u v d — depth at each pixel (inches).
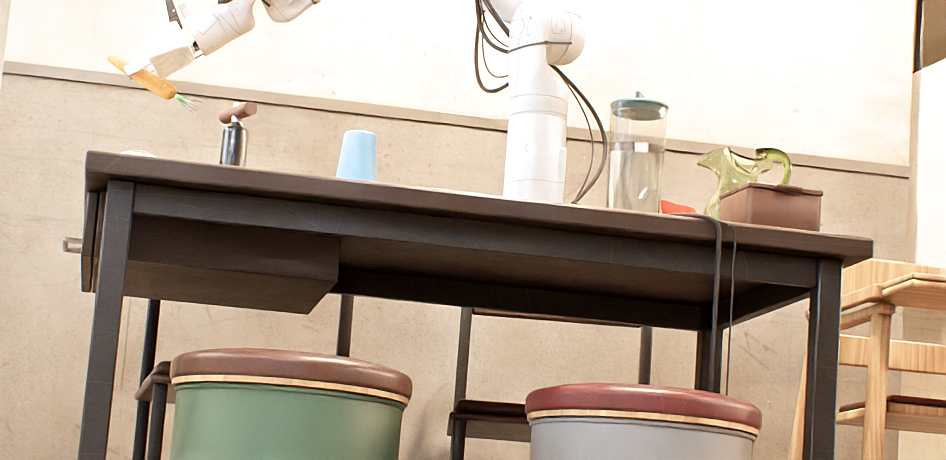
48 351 153.71
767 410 162.73
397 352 158.31
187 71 159.12
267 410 108.73
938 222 169.76
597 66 165.03
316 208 117.08
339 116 160.53
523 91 123.56
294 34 161.09
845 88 168.46
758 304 133.53
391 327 158.55
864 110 168.44
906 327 205.36
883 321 144.98
